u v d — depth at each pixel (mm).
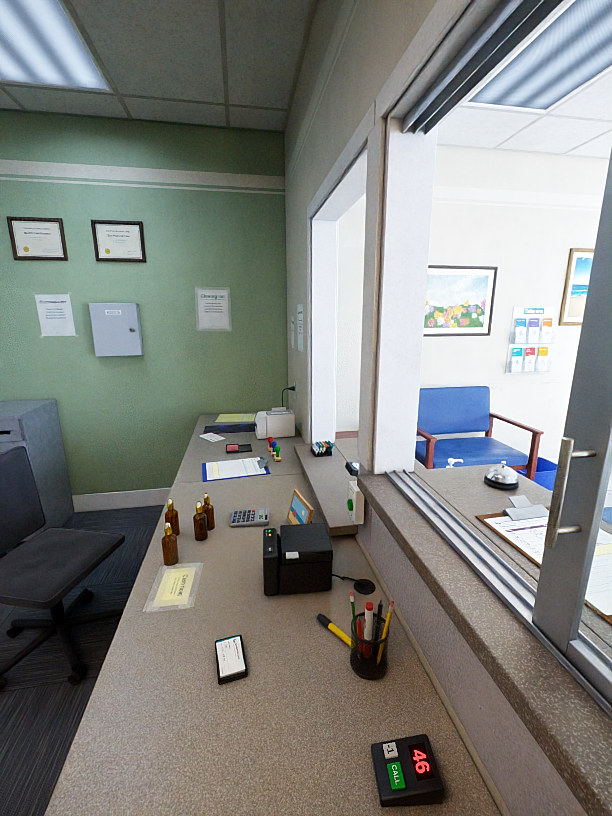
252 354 2865
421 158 891
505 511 841
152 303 2657
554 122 2432
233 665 794
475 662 625
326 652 845
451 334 3098
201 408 2893
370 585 1053
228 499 1554
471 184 2856
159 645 865
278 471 1833
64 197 2418
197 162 2503
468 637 555
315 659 828
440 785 574
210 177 2537
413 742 636
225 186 2566
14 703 1464
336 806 580
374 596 1014
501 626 548
